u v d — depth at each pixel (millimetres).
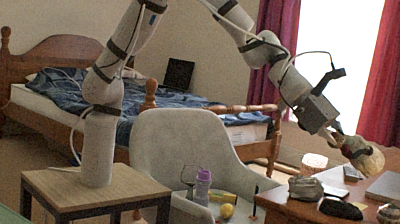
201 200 1543
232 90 4854
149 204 1264
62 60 4195
